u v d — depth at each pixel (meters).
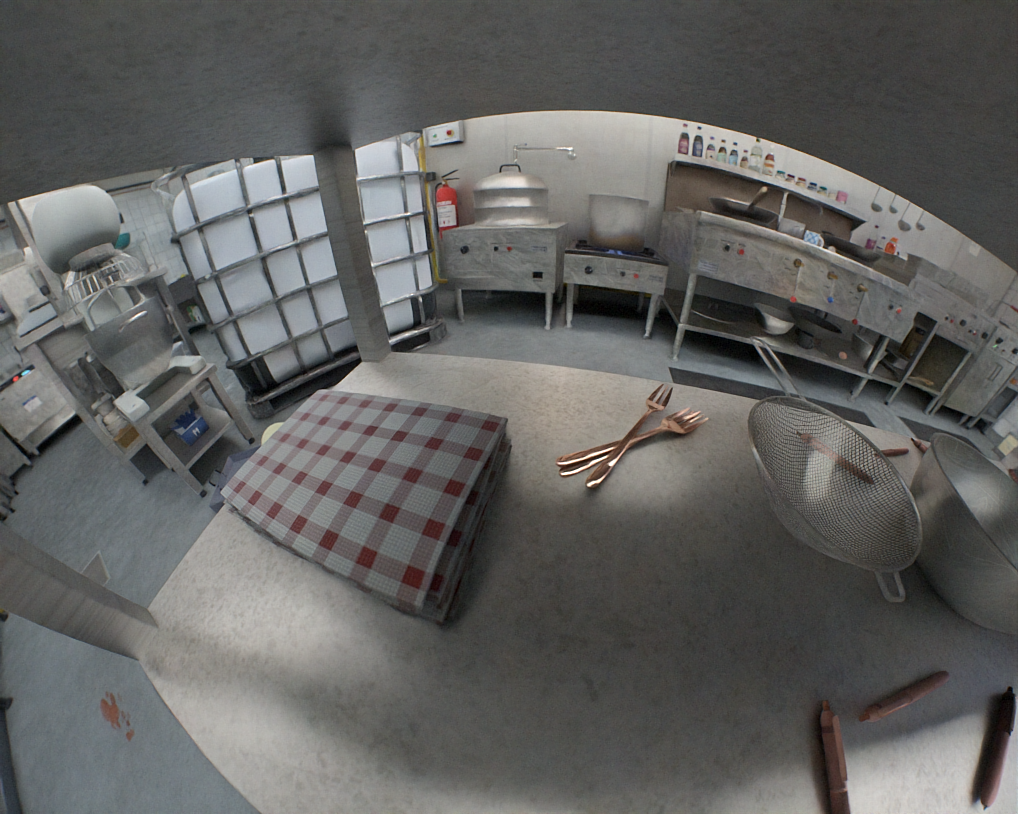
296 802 0.069
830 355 1.204
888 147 0.076
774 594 0.165
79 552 0.478
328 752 0.098
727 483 0.255
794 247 0.845
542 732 0.121
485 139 1.552
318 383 1.424
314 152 0.240
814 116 0.095
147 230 1.868
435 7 0.060
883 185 0.132
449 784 0.095
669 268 1.880
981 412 0.786
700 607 0.171
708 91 0.122
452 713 0.130
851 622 0.126
